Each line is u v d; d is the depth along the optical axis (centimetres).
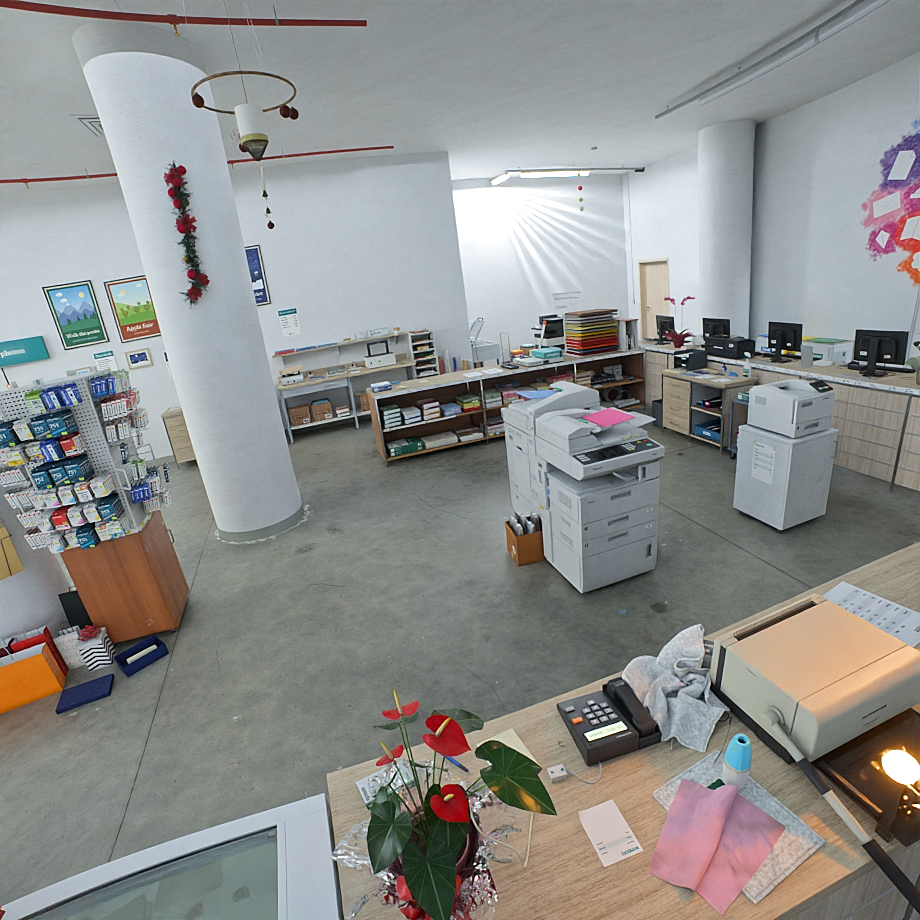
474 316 1135.9
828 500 414.3
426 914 78.2
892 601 152.1
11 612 310.6
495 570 386.2
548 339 734.0
